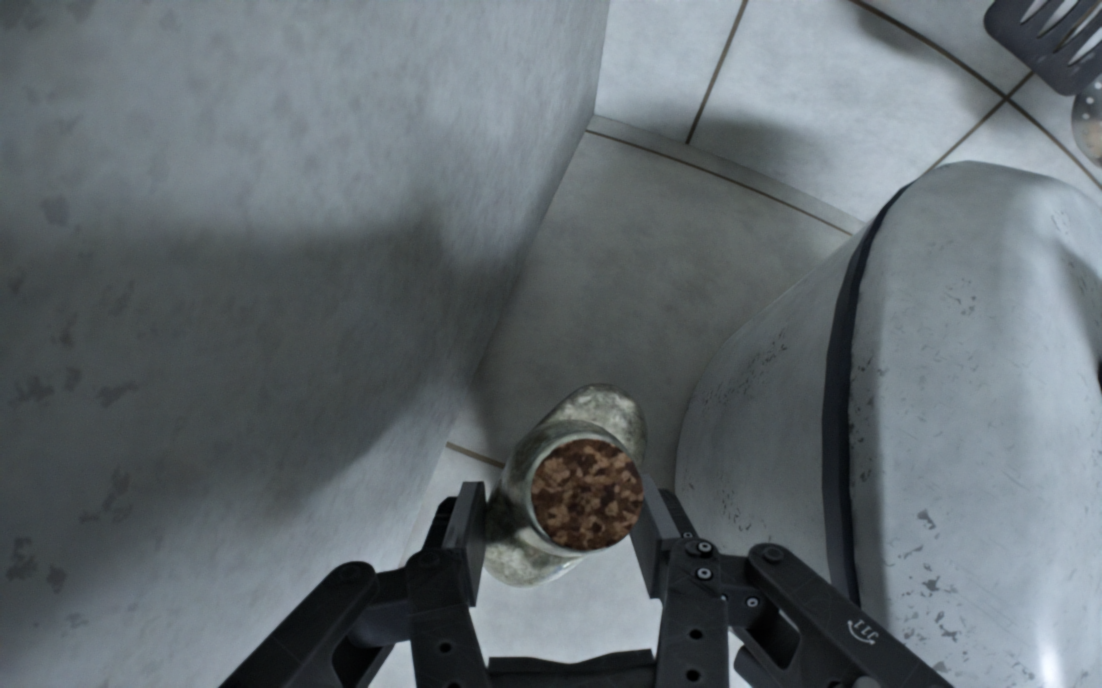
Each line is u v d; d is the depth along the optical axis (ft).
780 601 0.249
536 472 0.257
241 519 0.286
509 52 0.457
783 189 1.120
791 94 0.848
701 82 0.929
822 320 0.399
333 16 0.196
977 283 0.246
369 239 0.352
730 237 1.061
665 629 0.214
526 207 0.847
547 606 0.809
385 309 0.431
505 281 0.910
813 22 0.655
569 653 0.781
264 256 0.236
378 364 0.459
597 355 0.960
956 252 0.270
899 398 0.266
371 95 0.269
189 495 0.223
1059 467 0.173
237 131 0.177
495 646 0.781
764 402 0.476
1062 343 0.197
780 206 1.101
